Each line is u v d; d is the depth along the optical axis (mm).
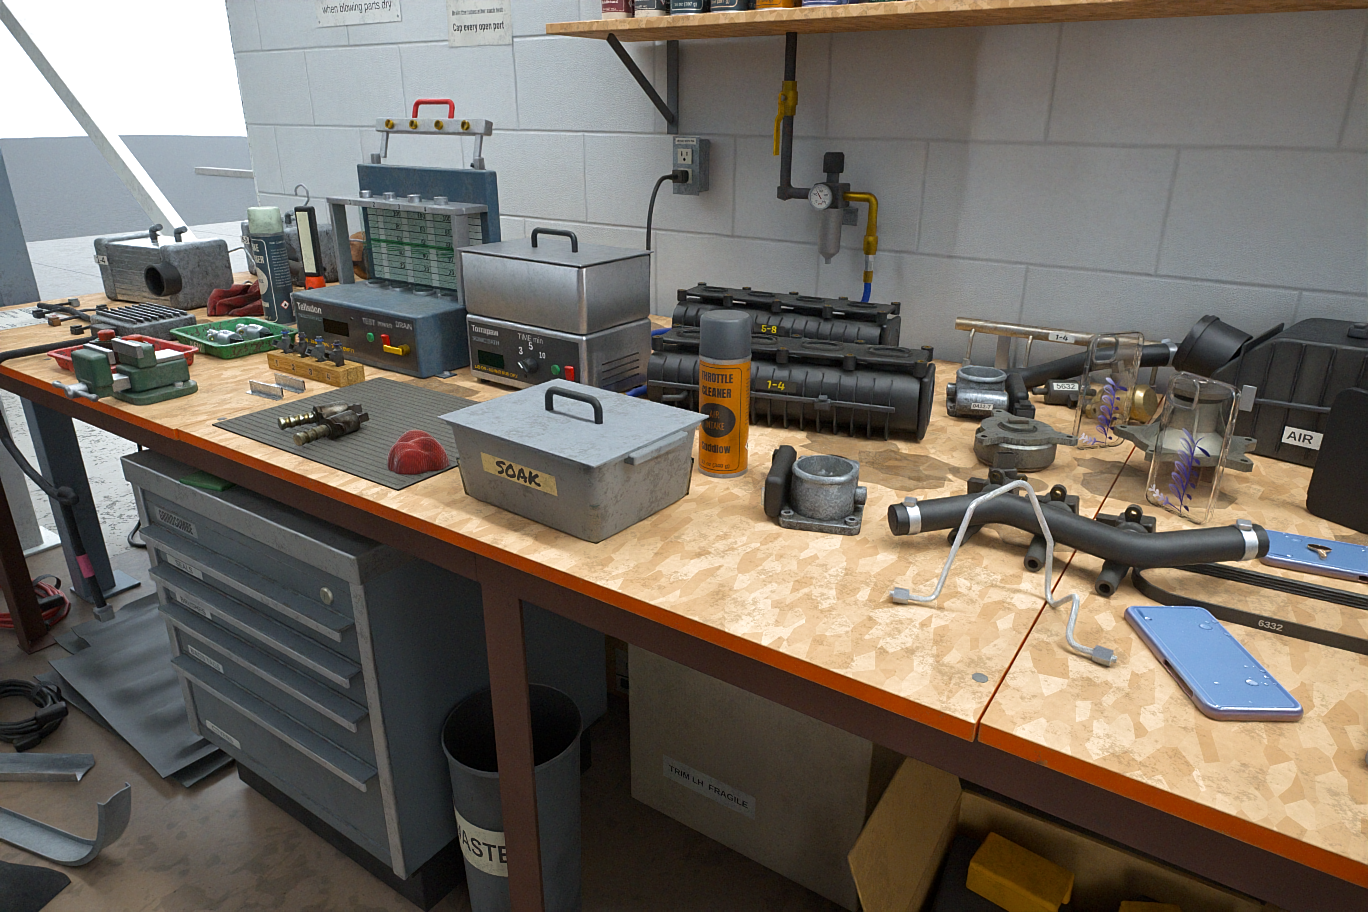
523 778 1112
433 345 1524
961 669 741
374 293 1662
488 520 1005
